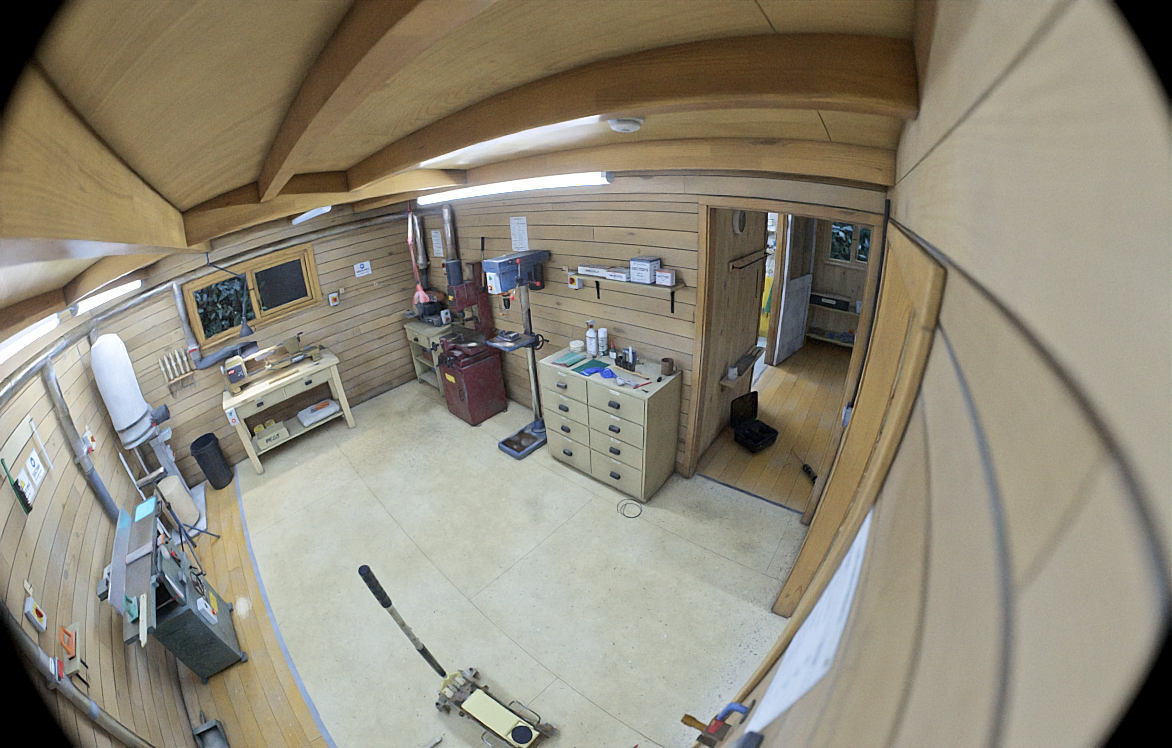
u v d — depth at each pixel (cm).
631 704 143.2
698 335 245.4
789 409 372.0
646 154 141.9
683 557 227.1
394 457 330.4
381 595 104.7
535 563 229.2
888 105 36.6
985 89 9.6
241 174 98.9
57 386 73.3
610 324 292.3
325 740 104.0
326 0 26.2
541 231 303.2
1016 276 9.2
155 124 27.4
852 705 11.4
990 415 10.5
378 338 425.6
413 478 304.6
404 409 409.0
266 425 319.2
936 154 25.9
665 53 54.5
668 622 185.7
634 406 241.7
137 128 23.7
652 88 59.2
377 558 225.5
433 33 30.5
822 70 40.5
